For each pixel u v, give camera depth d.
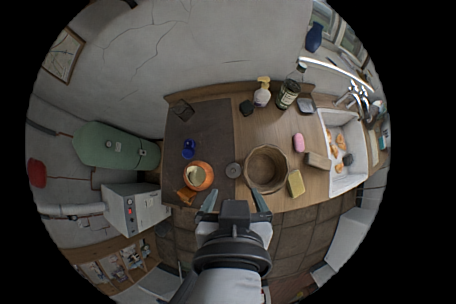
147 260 0.953
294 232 0.799
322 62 0.202
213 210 0.405
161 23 0.172
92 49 0.143
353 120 0.286
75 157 0.539
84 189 0.580
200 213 0.127
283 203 0.332
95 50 0.157
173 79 0.444
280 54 0.258
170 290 0.466
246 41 0.244
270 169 0.381
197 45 0.276
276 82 0.397
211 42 0.263
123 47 0.213
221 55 0.318
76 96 0.327
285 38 0.185
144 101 0.594
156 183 1.525
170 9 0.130
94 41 0.118
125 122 0.878
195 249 1.091
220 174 0.438
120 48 0.211
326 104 0.347
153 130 1.142
